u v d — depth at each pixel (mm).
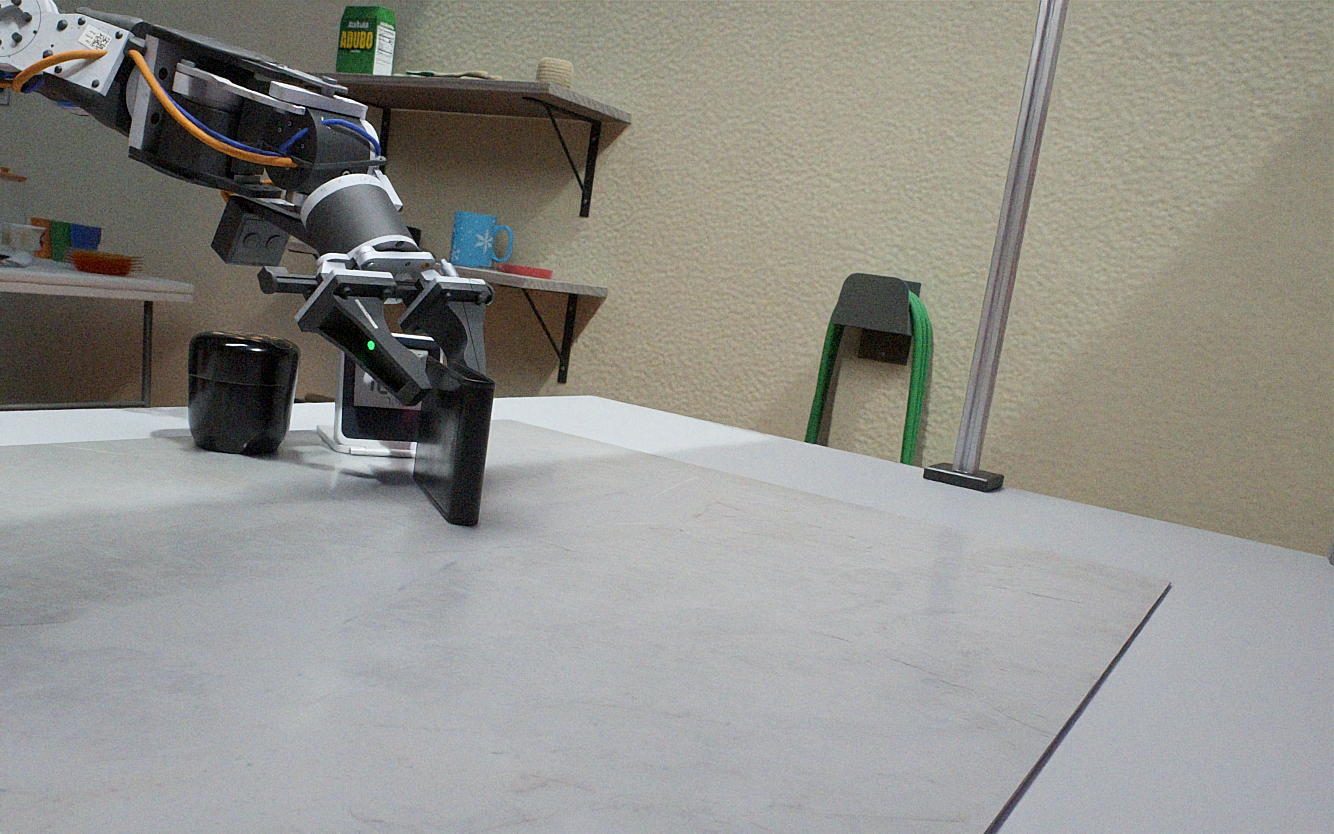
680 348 2312
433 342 752
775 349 2199
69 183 3410
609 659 409
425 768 303
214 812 265
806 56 2134
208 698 327
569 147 2432
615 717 357
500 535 567
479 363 670
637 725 353
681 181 2291
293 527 525
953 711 407
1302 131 1715
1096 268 1881
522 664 391
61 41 698
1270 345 1752
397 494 625
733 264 2238
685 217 2290
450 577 482
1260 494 1770
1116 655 516
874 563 627
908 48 2030
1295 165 1722
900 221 2054
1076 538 816
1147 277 1840
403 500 613
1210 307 1794
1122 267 1859
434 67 2622
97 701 314
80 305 3412
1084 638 534
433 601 446
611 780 312
